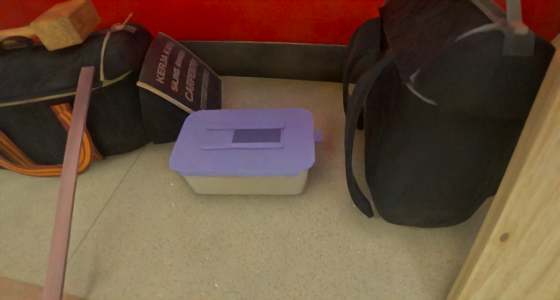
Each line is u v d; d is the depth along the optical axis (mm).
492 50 244
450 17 302
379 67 349
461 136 319
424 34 327
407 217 428
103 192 568
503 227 279
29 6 801
